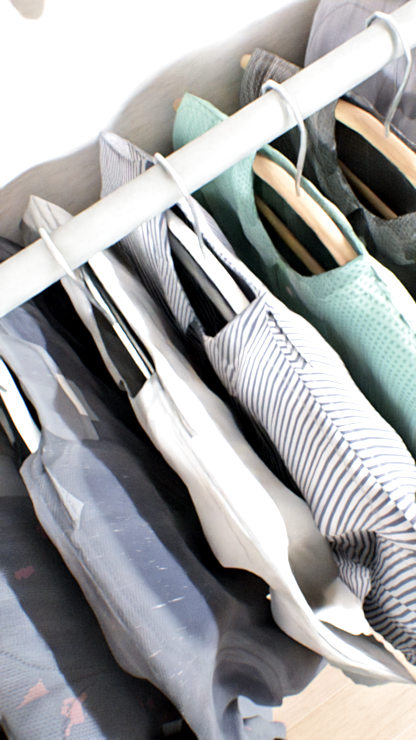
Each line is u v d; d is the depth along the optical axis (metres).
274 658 0.558
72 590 0.479
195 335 0.693
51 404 0.455
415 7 0.398
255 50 0.610
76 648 0.433
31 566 0.444
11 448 0.543
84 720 0.397
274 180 0.487
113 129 0.641
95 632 0.475
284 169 0.510
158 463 0.591
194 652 0.400
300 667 0.632
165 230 0.497
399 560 0.436
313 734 1.658
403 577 0.443
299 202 0.473
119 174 0.524
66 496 0.393
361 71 0.397
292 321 0.433
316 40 0.616
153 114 0.655
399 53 0.404
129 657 0.390
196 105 0.576
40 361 0.494
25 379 0.458
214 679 0.513
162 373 0.418
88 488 0.410
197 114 0.572
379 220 0.521
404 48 0.395
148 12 0.573
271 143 0.626
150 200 0.379
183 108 0.596
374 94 0.561
